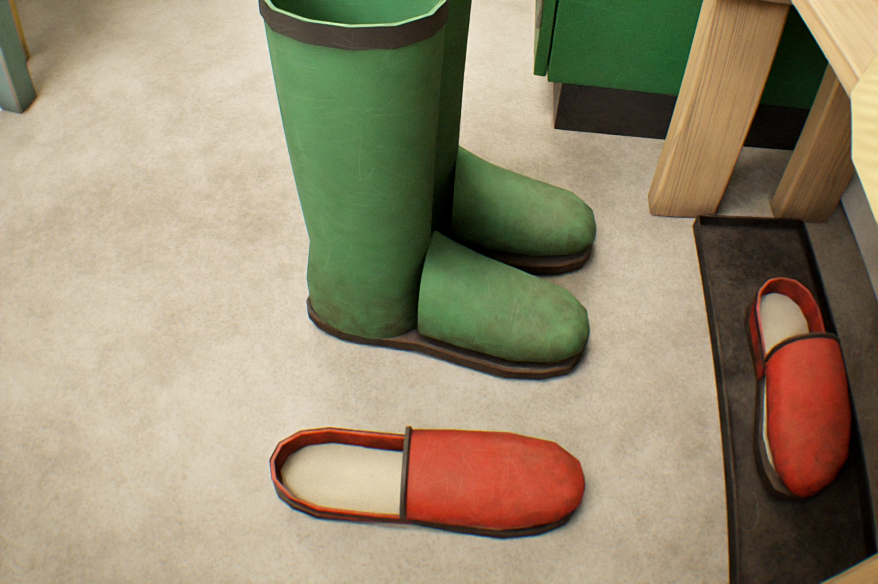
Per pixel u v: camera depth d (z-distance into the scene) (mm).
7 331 574
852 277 699
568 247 695
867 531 399
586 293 700
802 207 769
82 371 556
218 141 886
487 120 956
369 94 443
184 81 999
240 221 766
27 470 440
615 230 782
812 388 489
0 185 763
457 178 672
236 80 1008
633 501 484
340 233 529
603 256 747
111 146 858
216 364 594
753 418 546
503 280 607
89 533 404
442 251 589
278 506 471
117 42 1085
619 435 548
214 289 676
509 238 685
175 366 584
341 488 474
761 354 568
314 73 438
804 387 492
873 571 175
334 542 446
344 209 510
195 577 394
